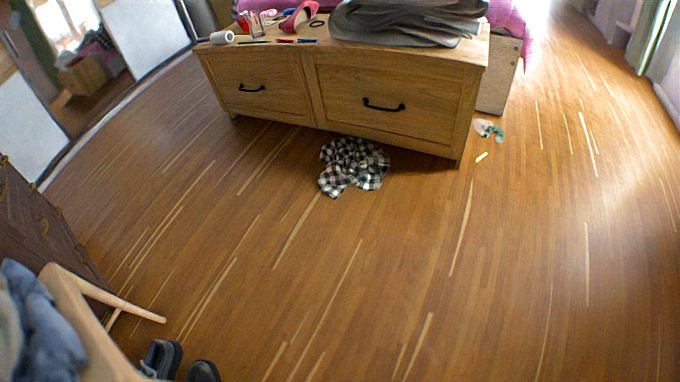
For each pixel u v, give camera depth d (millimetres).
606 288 589
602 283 604
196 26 2347
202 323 727
